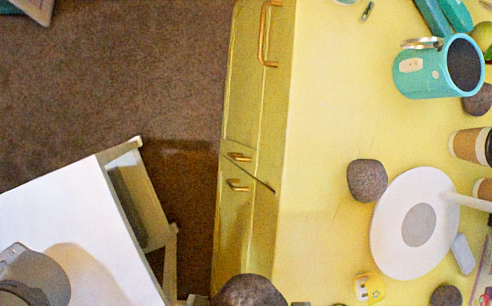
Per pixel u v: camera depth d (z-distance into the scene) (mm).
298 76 456
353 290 498
